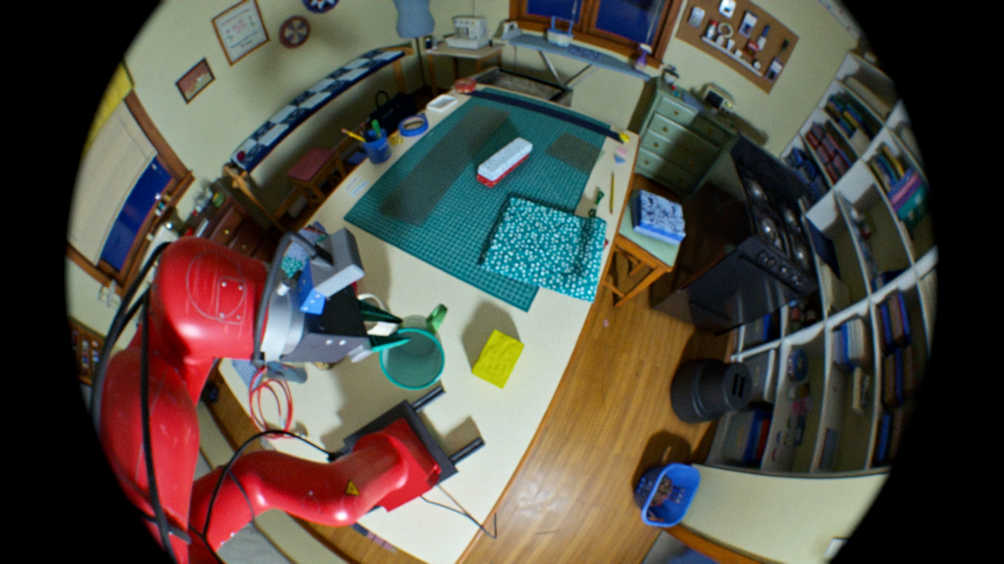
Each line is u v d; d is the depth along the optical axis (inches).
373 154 28.65
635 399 50.83
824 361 28.12
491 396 19.50
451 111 35.79
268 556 14.58
